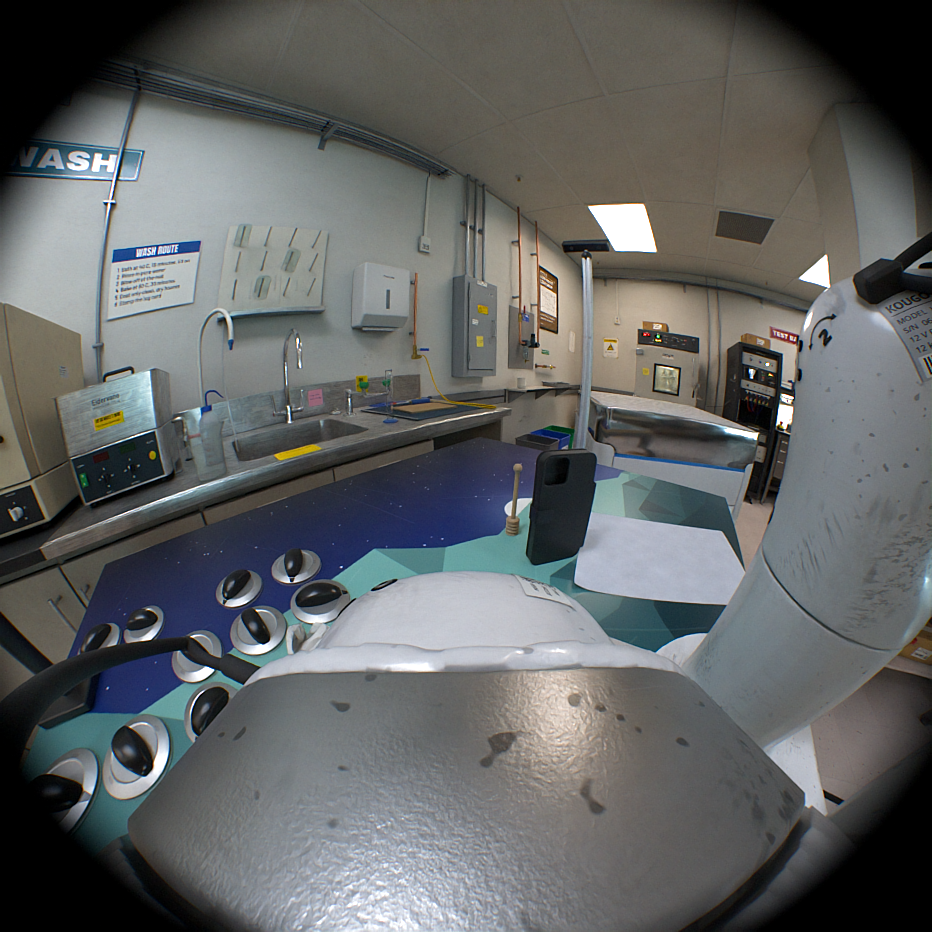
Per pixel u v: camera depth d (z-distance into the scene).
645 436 0.833
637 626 0.238
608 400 1.028
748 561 1.315
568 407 3.790
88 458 0.222
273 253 0.802
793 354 1.714
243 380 0.923
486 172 1.355
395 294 1.277
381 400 1.523
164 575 0.224
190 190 0.337
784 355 1.826
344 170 0.832
